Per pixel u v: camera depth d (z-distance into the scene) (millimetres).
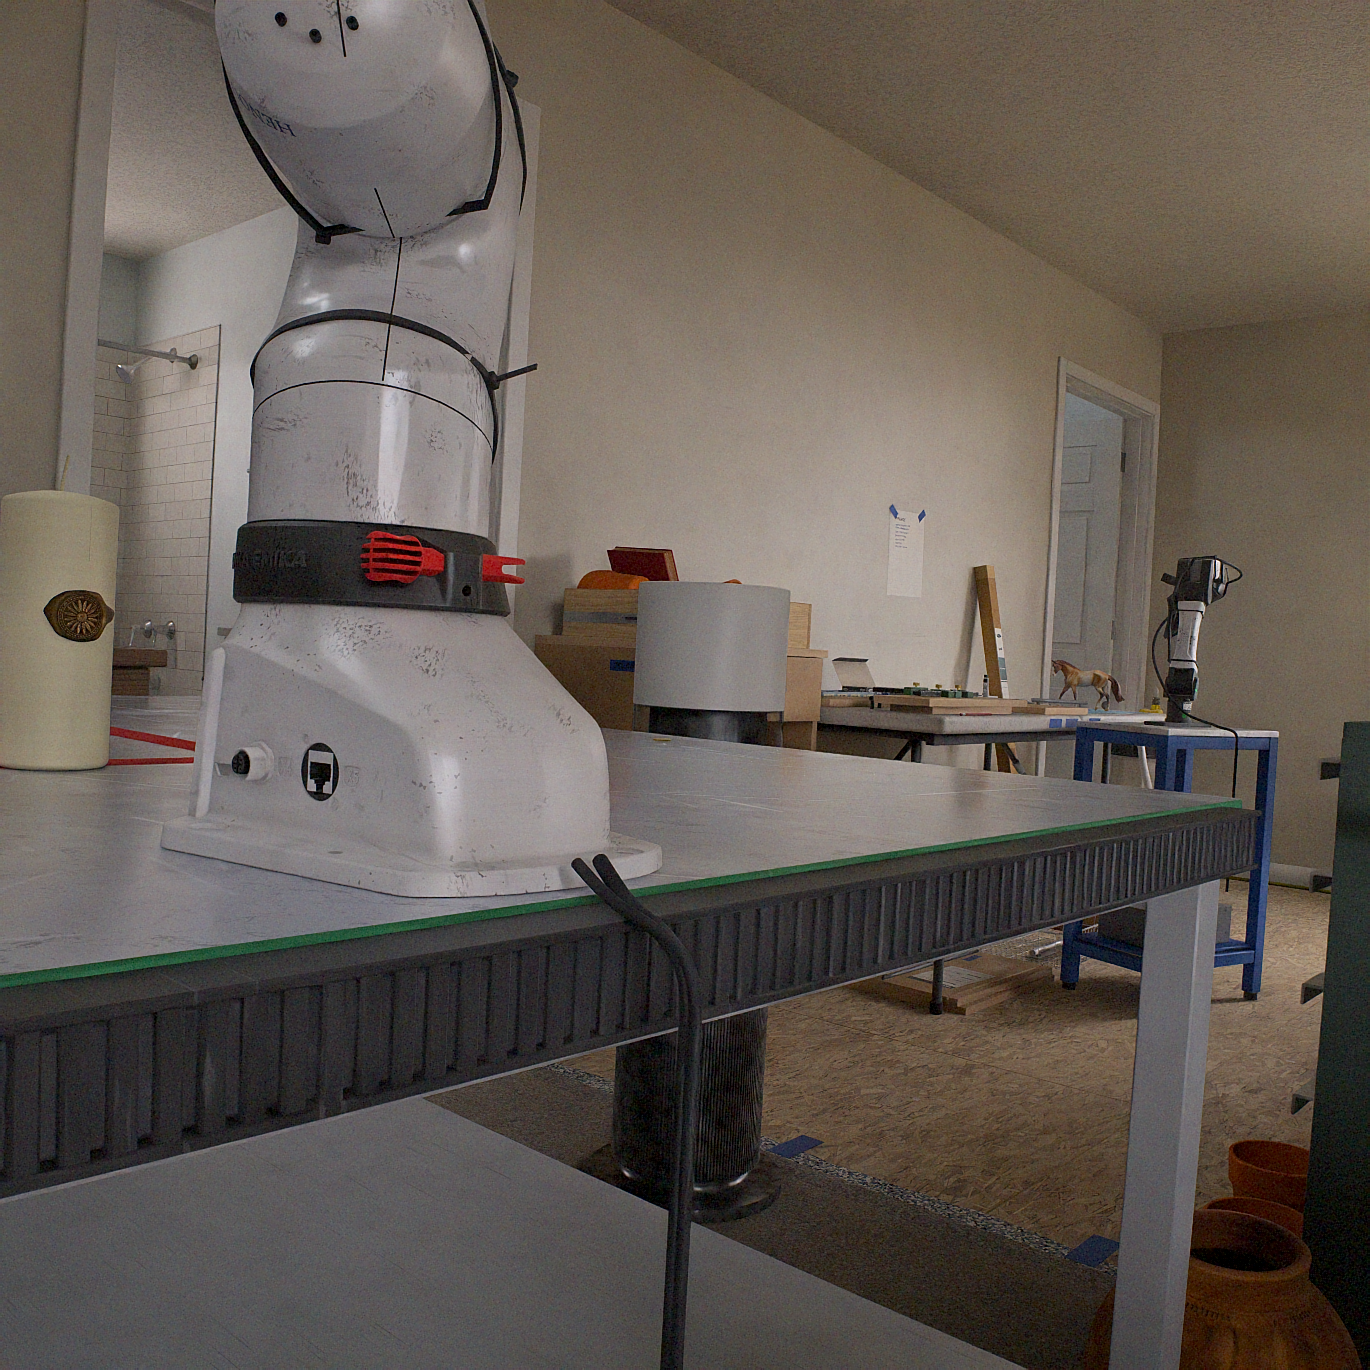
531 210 2926
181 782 759
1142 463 5777
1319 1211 1295
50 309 2150
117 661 1795
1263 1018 3212
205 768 550
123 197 4651
